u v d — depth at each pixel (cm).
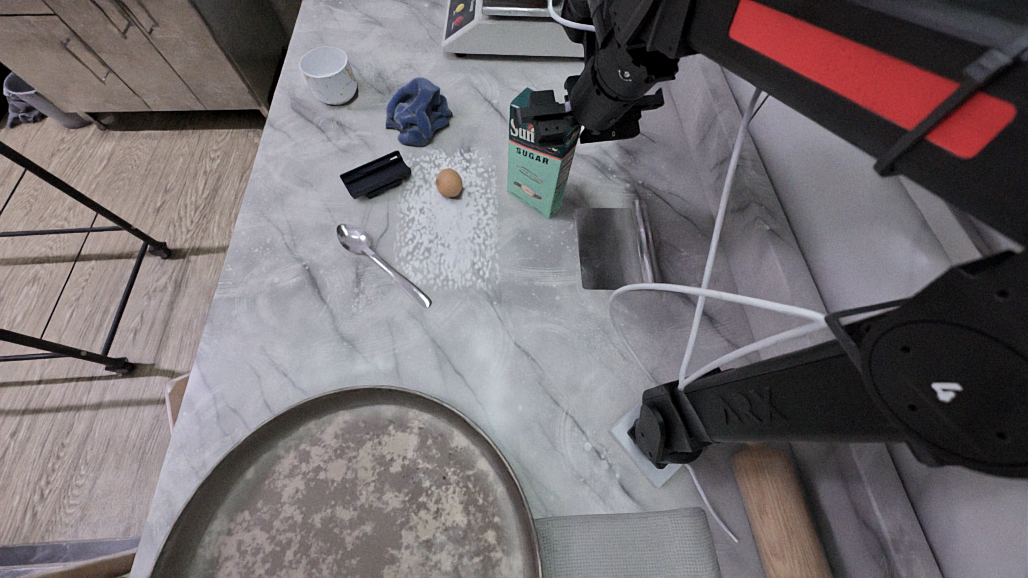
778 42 17.0
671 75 29.0
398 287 55.6
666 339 53.1
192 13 137.2
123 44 145.8
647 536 42.6
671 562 41.2
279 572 40.9
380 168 62.4
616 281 56.6
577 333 53.2
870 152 14.6
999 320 11.0
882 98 13.8
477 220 60.8
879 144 14.1
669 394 34.2
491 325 53.4
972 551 32.8
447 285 55.9
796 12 15.8
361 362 50.8
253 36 169.7
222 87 164.1
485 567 41.5
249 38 166.8
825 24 14.9
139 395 134.2
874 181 39.9
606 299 55.5
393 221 60.5
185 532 40.4
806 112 16.5
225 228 164.2
